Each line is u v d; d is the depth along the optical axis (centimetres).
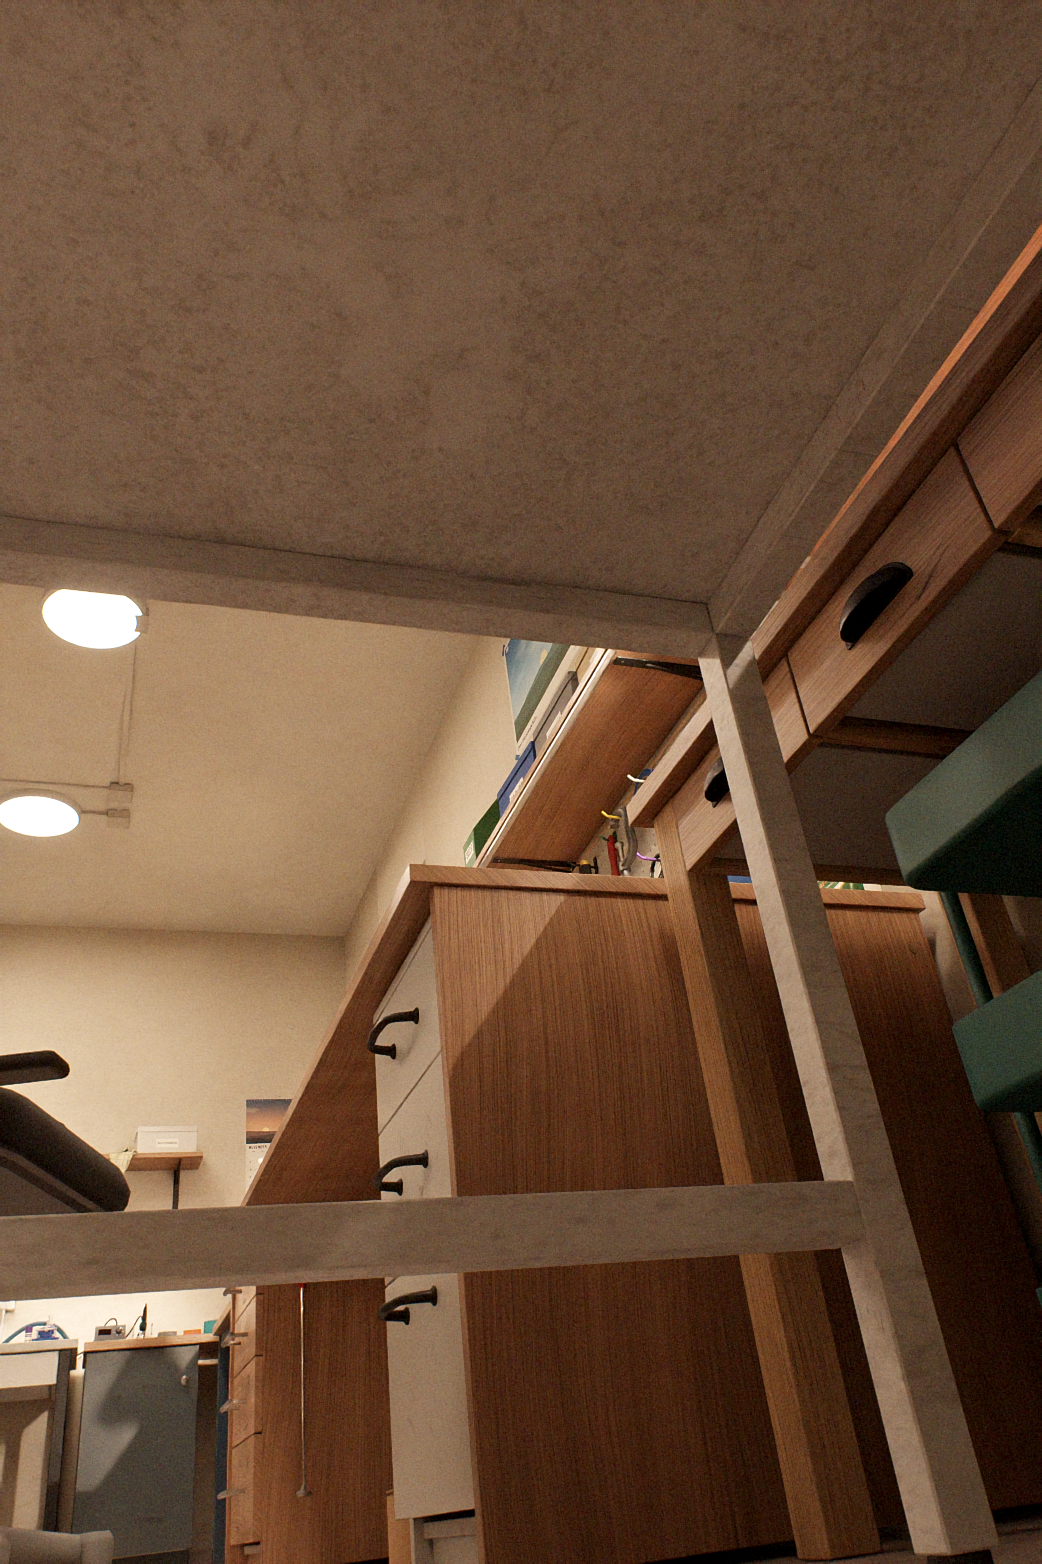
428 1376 128.1
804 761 117.6
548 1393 113.2
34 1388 406.5
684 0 58.1
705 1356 120.0
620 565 92.8
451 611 90.0
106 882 512.0
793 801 88.4
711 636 96.3
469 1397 111.7
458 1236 63.6
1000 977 140.8
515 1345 114.7
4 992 517.5
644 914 147.8
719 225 68.7
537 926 141.8
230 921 557.1
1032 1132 95.6
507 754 356.6
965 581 94.8
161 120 60.2
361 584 87.6
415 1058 144.7
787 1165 117.9
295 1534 239.6
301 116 60.8
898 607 100.6
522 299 71.4
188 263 67.0
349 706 422.7
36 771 435.4
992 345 88.6
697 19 58.9
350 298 70.0
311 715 424.7
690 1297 122.8
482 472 82.9
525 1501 107.5
